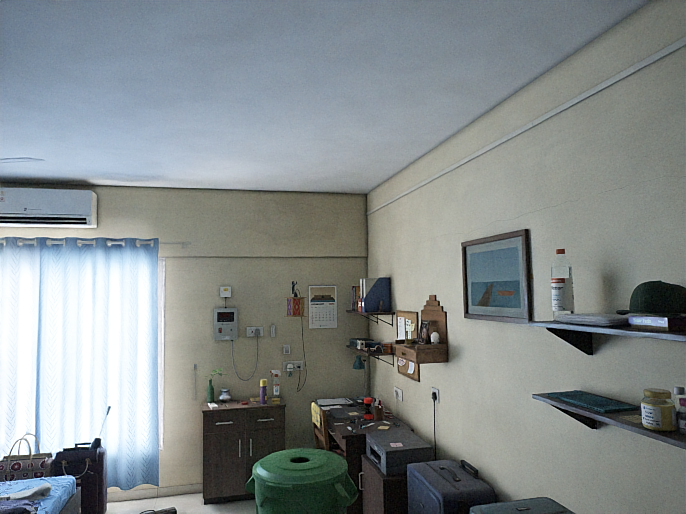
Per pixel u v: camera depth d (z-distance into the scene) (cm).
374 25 181.2
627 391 178.3
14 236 417.7
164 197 449.3
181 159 357.0
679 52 158.2
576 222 203.9
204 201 457.5
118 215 438.7
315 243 479.6
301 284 475.8
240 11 170.8
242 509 403.1
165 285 446.0
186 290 450.0
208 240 455.7
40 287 404.6
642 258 172.0
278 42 192.4
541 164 226.2
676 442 133.9
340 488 283.6
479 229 280.2
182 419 440.7
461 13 174.3
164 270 446.1
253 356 459.8
